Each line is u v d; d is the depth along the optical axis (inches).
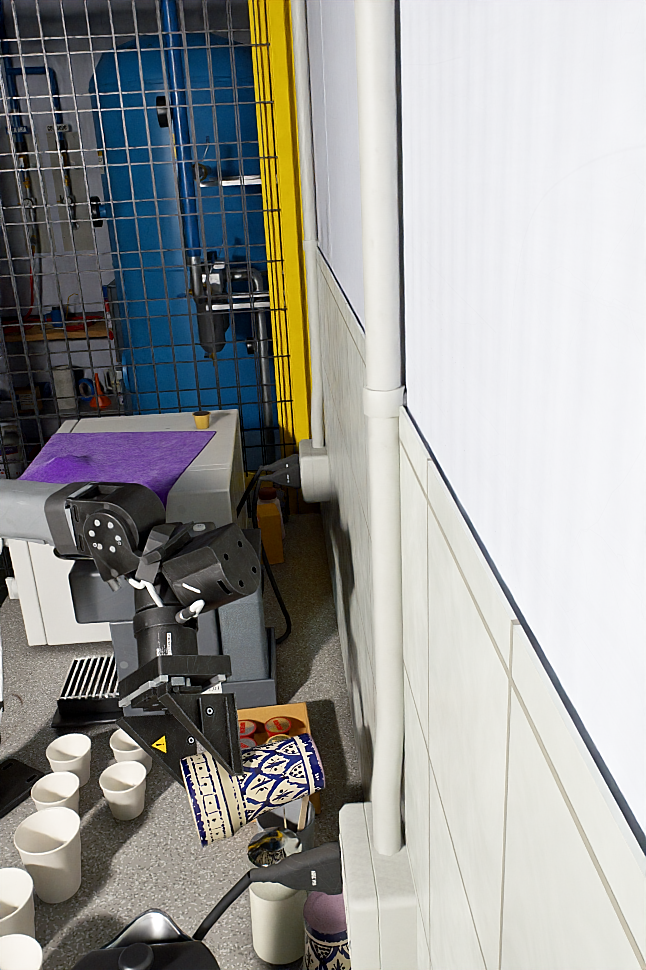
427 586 16.84
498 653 11.16
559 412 8.64
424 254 15.78
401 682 21.88
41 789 41.62
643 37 6.17
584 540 8.16
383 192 17.46
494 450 11.47
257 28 64.29
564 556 8.80
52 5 156.52
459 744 14.49
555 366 8.67
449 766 15.68
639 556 6.88
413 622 19.27
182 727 32.76
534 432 9.56
